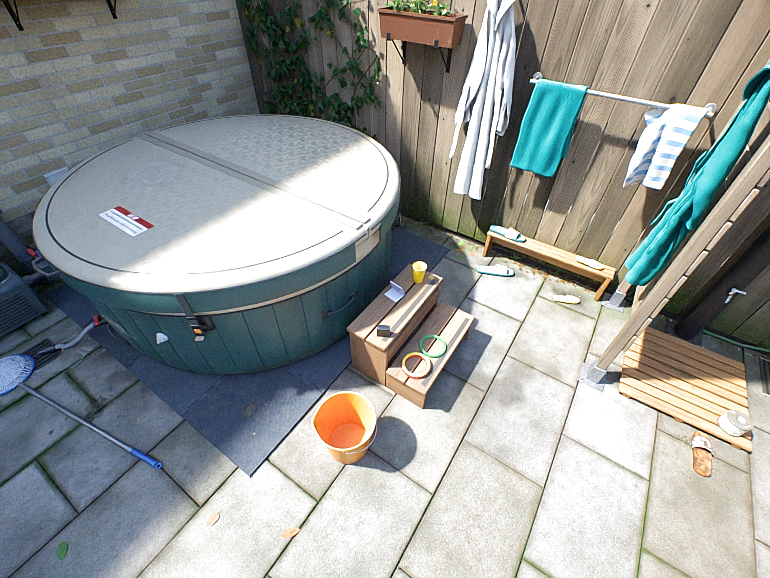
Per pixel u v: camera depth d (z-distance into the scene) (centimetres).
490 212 262.7
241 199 180.6
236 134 238.7
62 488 154.1
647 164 183.9
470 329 222.8
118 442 166.4
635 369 200.4
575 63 183.9
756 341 212.7
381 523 147.9
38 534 142.0
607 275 229.0
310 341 188.2
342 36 246.4
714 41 152.6
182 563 136.8
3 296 199.6
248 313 157.2
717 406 184.0
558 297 242.5
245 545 141.4
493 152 236.0
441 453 168.7
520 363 205.6
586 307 238.3
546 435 175.9
